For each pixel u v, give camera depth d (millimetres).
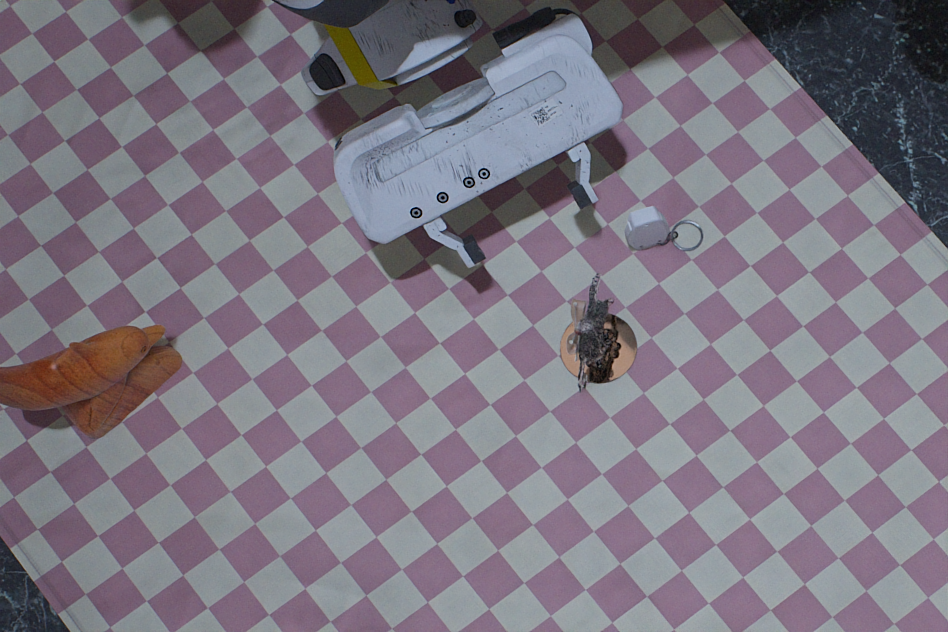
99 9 1051
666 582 966
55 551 971
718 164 1026
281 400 992
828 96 1038
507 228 1017
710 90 1038
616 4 1052
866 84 1040
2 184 1024
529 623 960
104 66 1042
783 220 1018
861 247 1014
